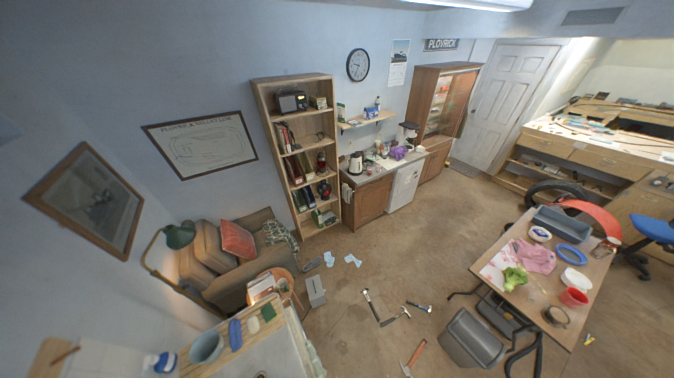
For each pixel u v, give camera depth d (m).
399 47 2.000
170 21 1.080
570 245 1.549
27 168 0.719
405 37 1.982
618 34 1.129
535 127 2.742
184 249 1.407
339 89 1.885
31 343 0.537
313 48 1.559
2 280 0.536
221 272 1.530
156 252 1.235
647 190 2.108
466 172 3.704
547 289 1.282
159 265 1.209
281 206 2.292
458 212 2.869
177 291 1.023
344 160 2.317
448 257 2.284
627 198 2.234
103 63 1.031
